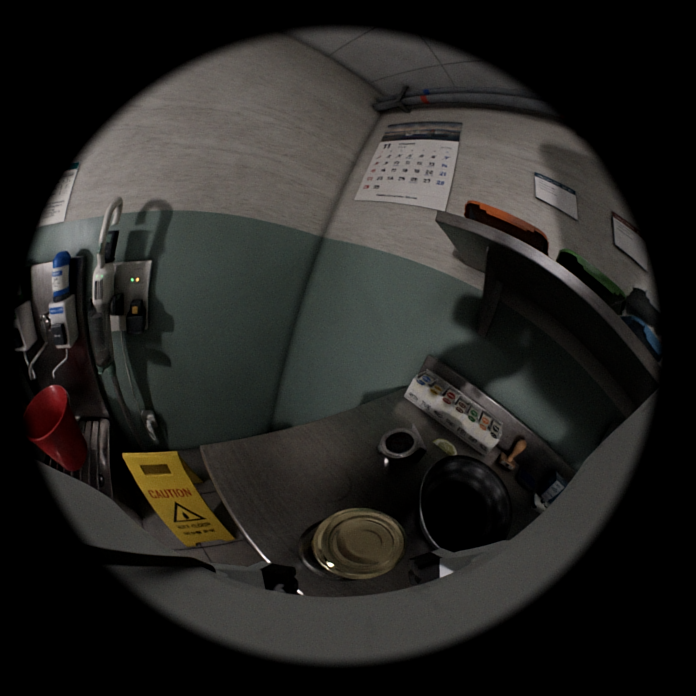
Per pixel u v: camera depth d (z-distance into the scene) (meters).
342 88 0.254
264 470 0.197
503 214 0.194
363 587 0.072
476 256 0.309
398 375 0.593
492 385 0.393
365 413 0.364
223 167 0.370
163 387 0.614
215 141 0.265
